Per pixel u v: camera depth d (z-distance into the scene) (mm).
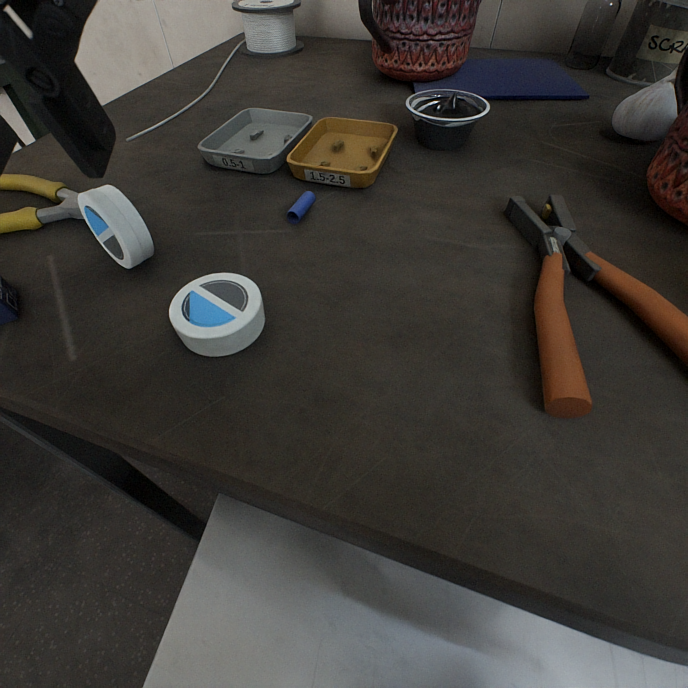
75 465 496
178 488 999
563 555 139
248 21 528
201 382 192
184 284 239
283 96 446
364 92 449
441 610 225
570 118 388
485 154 341
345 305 224
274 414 179
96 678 758
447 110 327
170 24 692
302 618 224
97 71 815
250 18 523
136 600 842
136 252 230
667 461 160
